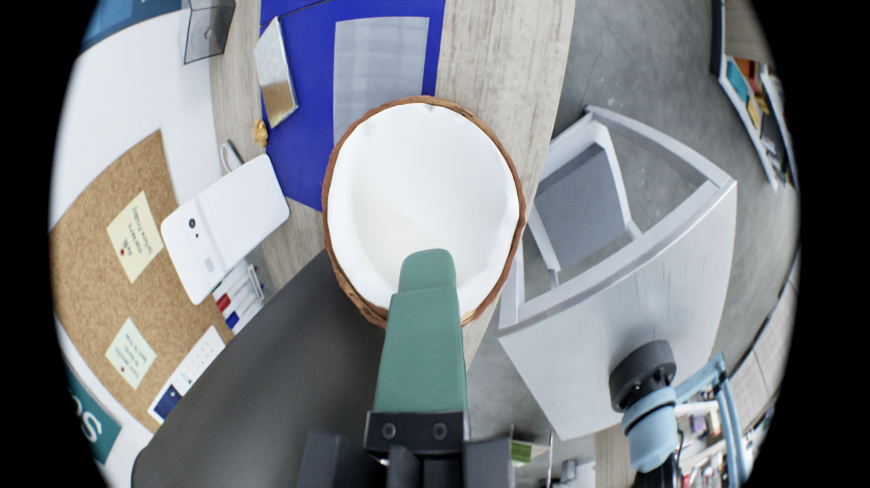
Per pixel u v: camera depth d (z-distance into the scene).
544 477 2.895
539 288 1.201
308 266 0.212
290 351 0.124
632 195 0.772
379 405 0.059
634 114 0.627
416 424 0.052
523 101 0.128
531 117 0.130
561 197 0.723
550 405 0.381
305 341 0.135
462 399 0.056
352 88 0.162
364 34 0.139
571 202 0.714
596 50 0.601
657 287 0.195
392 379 0.065
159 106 0.139
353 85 0.161
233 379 0.091
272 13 0.146
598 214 0.683
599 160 0.608
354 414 0.128
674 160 0.223
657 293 0.197
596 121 0.630
